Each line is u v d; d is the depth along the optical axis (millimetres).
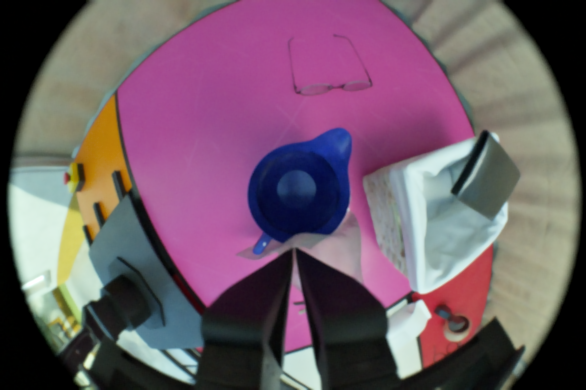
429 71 253
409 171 133
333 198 227
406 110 264
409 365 343
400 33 242
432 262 173
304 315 300
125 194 263
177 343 283
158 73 245
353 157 272
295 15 239
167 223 278
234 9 231
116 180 247
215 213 278
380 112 265
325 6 235
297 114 264
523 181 160
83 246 1136
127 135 258
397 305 304
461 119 265
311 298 53
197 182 272
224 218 279
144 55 369
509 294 204
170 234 280
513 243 212
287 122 265
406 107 264
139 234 253
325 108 264
